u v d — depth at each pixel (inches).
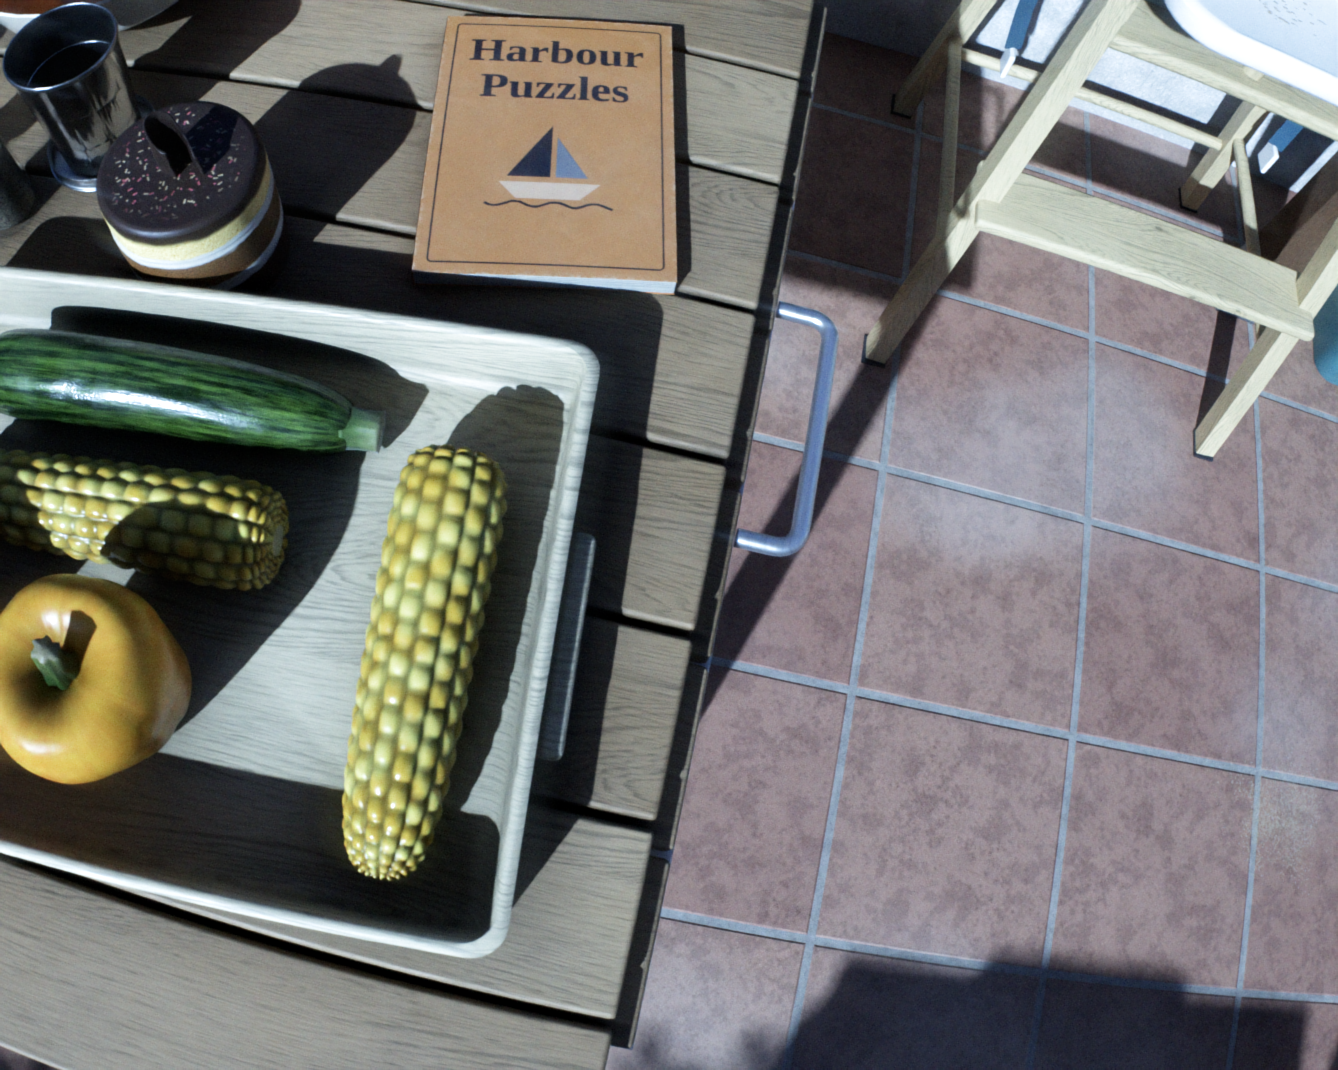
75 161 20.07
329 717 17.31
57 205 20.35
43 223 20.17
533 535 18.81
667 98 22.35
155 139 17.05
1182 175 63.51
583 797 17.65
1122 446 55.45
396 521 17.08
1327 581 54.38
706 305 21.15
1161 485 54.95
